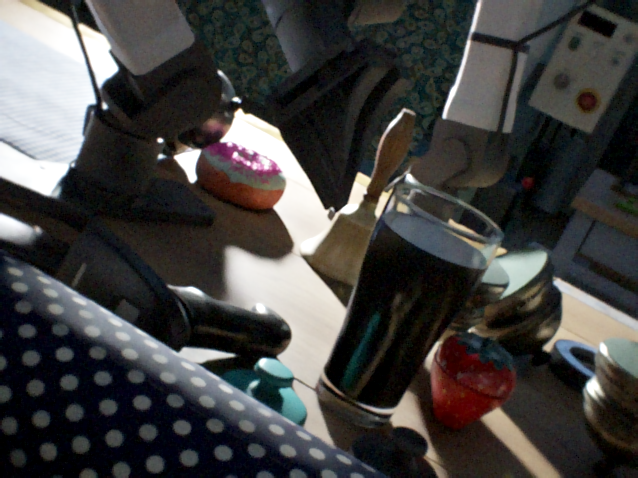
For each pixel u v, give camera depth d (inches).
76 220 25.69
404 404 28.22
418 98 98.02
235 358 26.44
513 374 27.36
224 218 36.01
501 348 28.13
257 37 102.07
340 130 30.74
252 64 101.86
